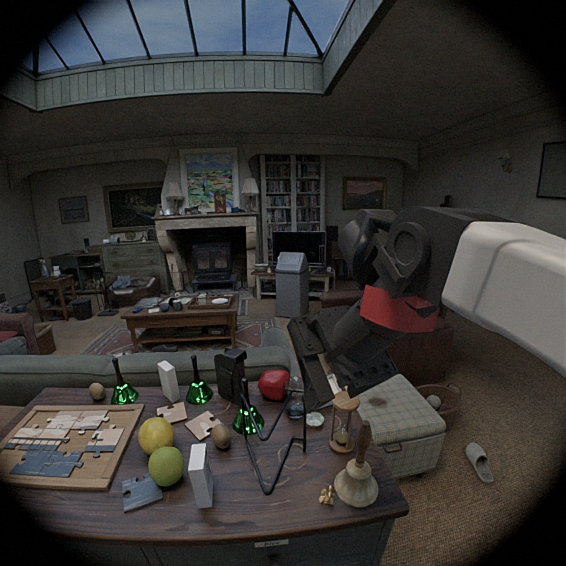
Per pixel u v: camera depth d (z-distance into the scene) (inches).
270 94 108.46
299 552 16.32
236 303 106.79
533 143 96.60
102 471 18.02
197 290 190.01
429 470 45.76
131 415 24.50
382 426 43.41
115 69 93.29
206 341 112.38
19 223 166.32
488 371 81.92
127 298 153.88
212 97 108.53
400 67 82.97
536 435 53.18
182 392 28.63
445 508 41.05
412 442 43.33
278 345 58.26
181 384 33.57
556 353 3.94
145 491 16.71
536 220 100.68
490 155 121.58
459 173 145.85
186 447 21.19
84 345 107.94
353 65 83.94
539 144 93.84
